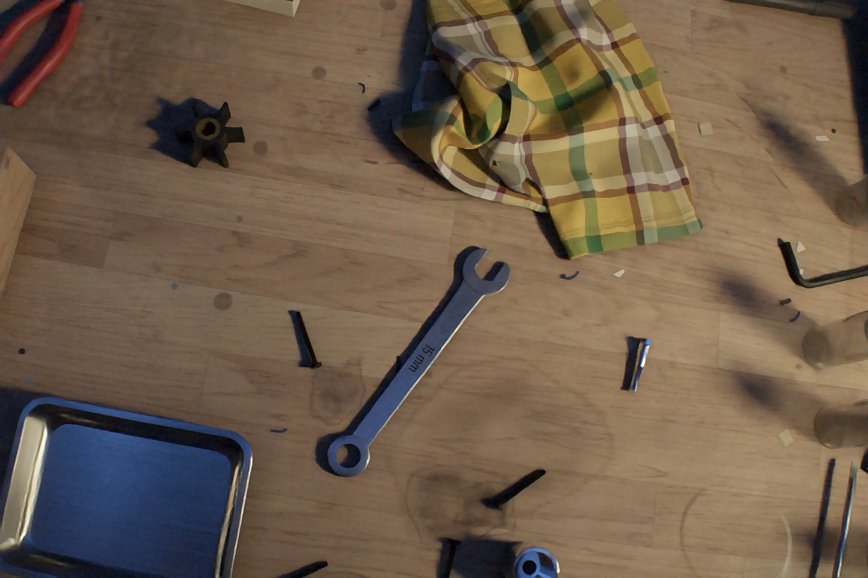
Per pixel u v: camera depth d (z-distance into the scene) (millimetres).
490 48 589
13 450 468
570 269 554
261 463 503
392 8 607
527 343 536
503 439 516
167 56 584
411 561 490
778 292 558
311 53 591
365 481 503
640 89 596
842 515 500
